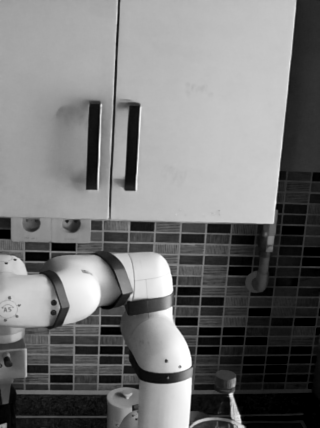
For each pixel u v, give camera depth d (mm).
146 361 1049
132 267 1100
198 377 1729
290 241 1652
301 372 1758
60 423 1670
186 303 1667
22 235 1530
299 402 1760
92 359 1682
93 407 1697
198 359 1714
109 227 1592
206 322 1687
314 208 1635
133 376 1707
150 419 1064
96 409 1700
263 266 1601
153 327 1084
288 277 1678
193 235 1620
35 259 1593
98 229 1590
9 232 1568
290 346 1733
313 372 1763
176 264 1636
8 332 1055
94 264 1083
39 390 1689
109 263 1084
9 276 1009
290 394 1758
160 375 1042
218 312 1683
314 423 1686
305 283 1688
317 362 1741
